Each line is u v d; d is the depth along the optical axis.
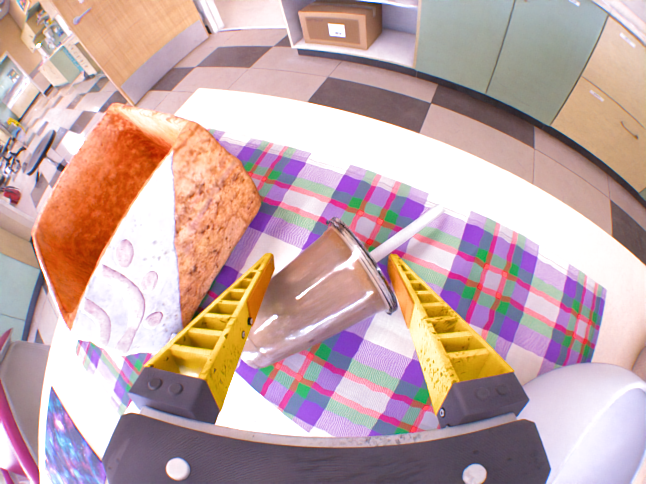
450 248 0.198
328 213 0.223
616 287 0.151
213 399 0.070
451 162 0.224
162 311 0.166
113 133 0.194
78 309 0.107
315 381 0.179
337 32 1.204
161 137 0.193
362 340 0.186
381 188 0.223
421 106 1.180
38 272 1.148
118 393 0.193
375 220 0.215
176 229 0.154
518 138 1.045
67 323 0.106
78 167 0.173
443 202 0.211
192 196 0.155
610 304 0.149
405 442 0.052
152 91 1.694
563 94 0.732
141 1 1.090
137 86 1.578
